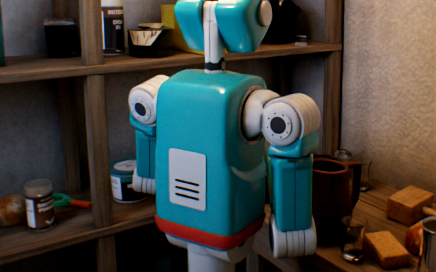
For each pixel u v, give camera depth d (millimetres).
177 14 896
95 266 1515
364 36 1550
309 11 1740
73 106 1374
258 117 842
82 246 1439
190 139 859
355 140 1623
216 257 902
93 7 1117
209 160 845
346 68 1625
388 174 1525
